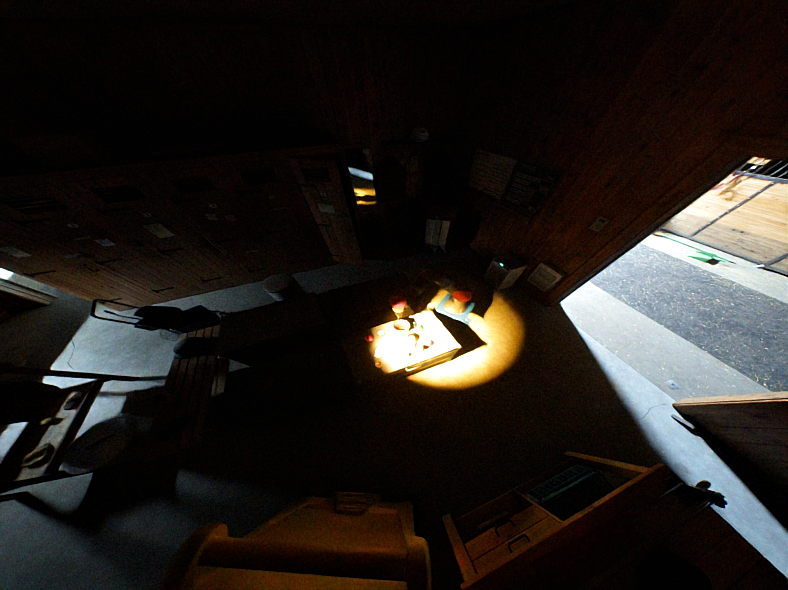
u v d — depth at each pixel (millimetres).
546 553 903
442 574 1337
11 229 1908
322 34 1917
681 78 1266
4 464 1602
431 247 3709
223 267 2957
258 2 1323
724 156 1231
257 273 3242
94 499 1627
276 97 2148
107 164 1823
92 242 2196
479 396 2075
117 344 2615
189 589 675
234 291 3233
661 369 2214
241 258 2933
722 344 2394
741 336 2459
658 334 2507
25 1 1182
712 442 1771
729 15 1074
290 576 752
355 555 704
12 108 1713
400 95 2461
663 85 1332
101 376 2043
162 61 1763
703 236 3710
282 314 2148
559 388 2108
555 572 868
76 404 1903
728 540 915
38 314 3006
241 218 2490
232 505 1583
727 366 2217
